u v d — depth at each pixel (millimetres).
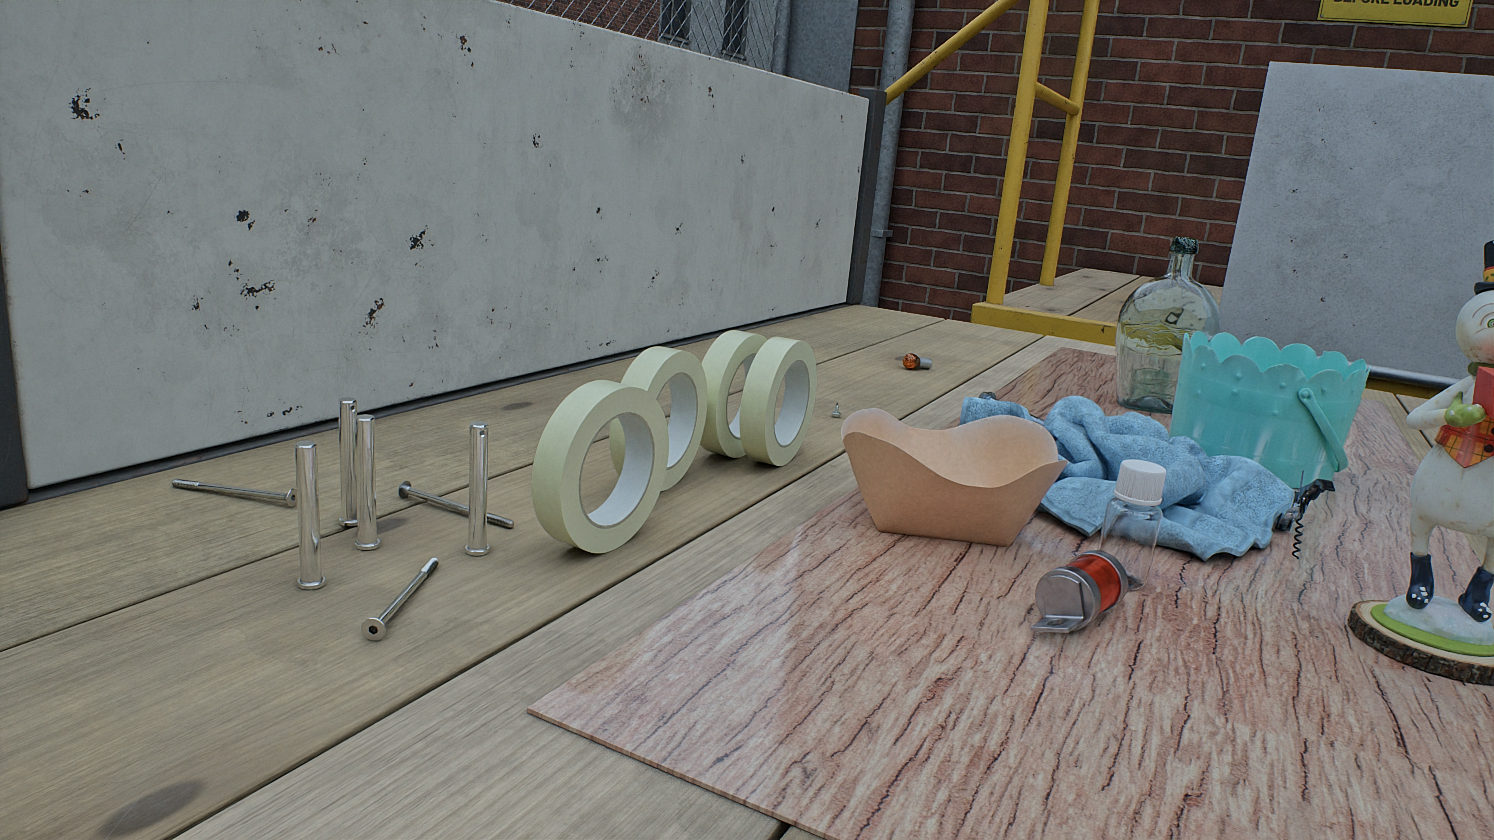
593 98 1109
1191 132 3214
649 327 1316
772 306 1643
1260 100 3097
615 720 460
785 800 413
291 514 670
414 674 488
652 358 750
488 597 578
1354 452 1114
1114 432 890
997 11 2610
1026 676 536
